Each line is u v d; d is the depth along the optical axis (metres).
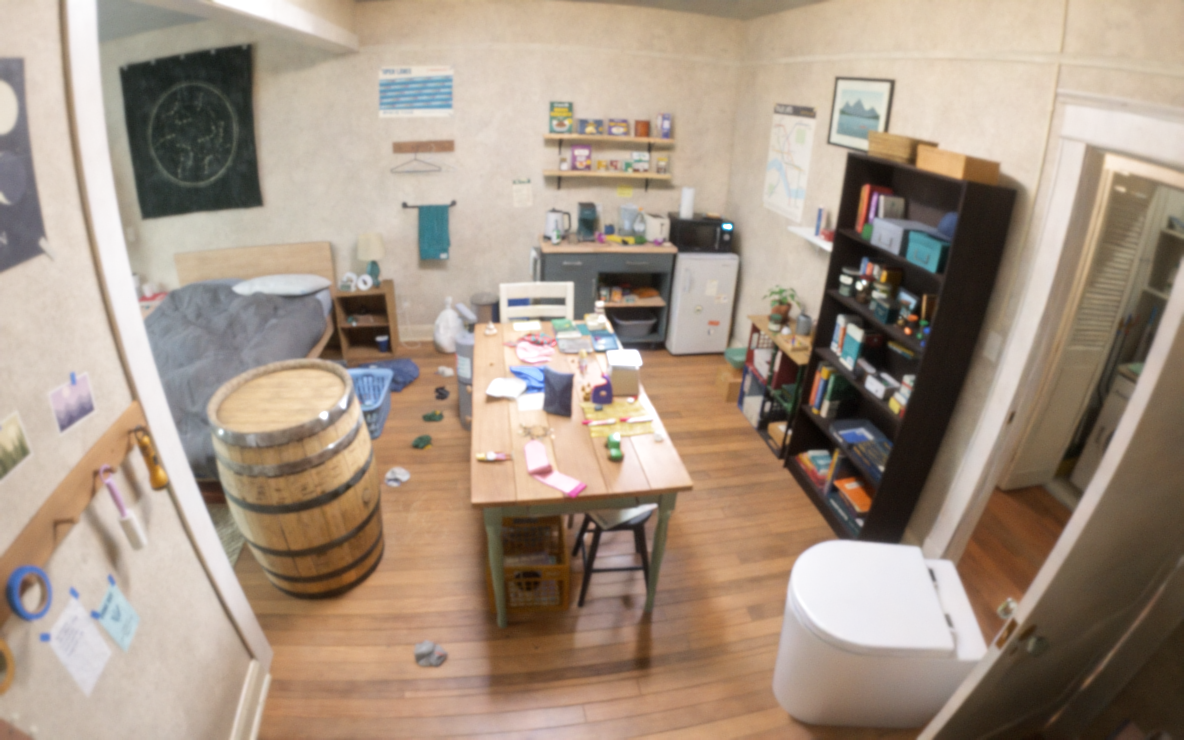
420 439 3.272
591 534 2.657
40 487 0.816
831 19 2.813
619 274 4.637
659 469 1.935
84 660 0.849
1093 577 0.993
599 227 4.486
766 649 2.056
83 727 0.781
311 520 1.937
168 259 3.859
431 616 2.144
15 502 0.736
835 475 2.747
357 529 2.124
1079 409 2.748
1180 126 1.055
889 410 2.267
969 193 1.715
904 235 2.104
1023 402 1.880
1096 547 0.922
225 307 3.531
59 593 0.820
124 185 3.502
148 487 1.237
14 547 0.701
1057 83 1.493
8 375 0.745
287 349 3.106
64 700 0.750
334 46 3.077
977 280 1.893
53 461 0.867
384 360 4.238
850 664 1.479
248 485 1.819
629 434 2.125
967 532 2.216
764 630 2.145
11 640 0.651
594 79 3.938
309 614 2.069
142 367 1.224
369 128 3.791
